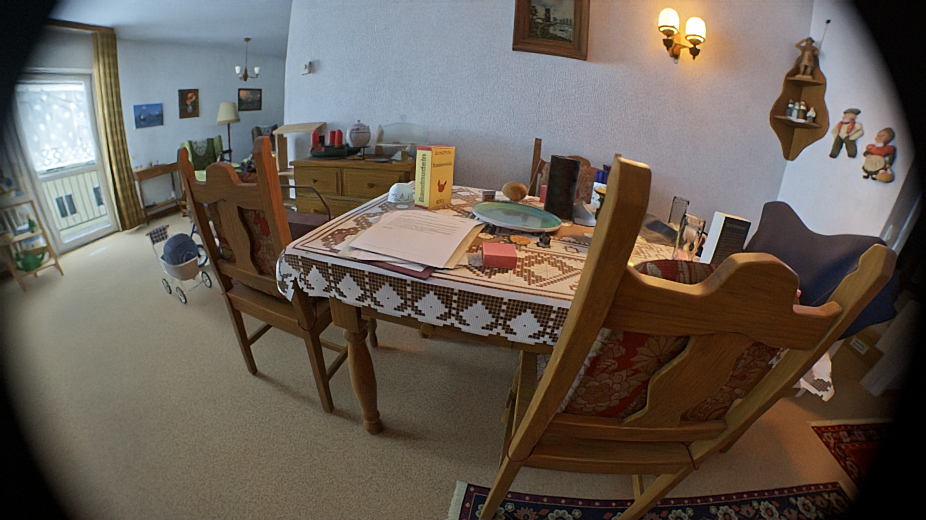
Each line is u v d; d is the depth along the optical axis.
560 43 1.247
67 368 0.663
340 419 0.964
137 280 1.493
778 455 0.632
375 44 1.485
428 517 0.656
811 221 0.888
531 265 0.593
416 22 1.383
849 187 0.641
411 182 1.240
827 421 0.674
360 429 0.938
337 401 1.041
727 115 1.122
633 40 1.141
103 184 1.991
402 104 1.612
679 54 1.064
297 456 0.775
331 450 0.831
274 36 3.178
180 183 2.972
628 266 0.271
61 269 1.262
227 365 1.069
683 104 1.197
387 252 0.564
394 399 1.096
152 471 0.511
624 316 0.292
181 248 1.317
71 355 0.732
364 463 0.809
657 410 0.368
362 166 1.363
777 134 1.022
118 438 0.543
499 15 1.274
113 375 0.760
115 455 0.488
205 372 0.991
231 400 0.907
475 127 1.576
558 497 0.714
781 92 0.923
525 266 0.587
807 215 0.918
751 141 1.119
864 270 0.161
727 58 0.986
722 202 1.323
